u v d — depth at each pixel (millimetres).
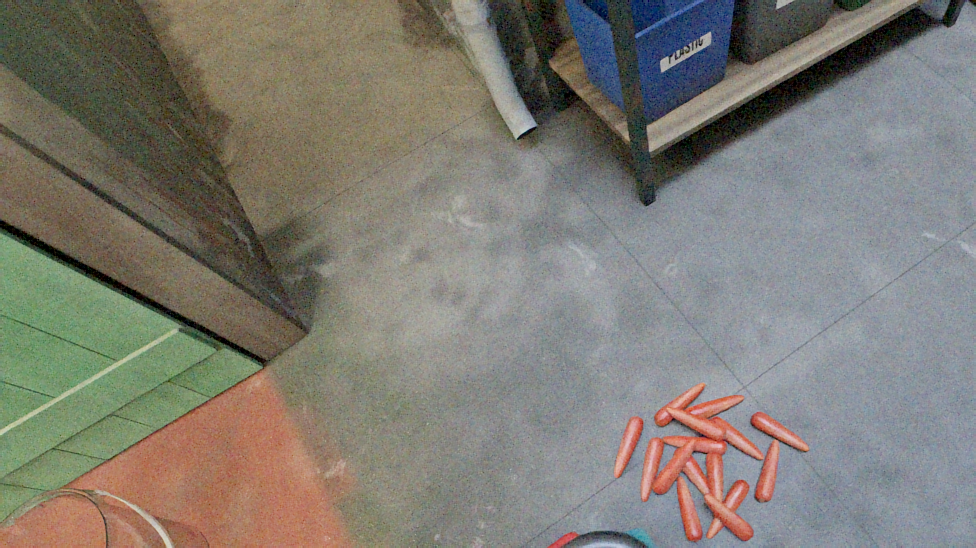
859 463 1142
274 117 1543
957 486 1118
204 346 1105
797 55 1301
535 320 1281
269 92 1579
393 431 1210
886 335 1230
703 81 1241
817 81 1483
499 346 1264
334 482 1180
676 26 1055
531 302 1297
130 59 1339
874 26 1333
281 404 1245
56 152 779
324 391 1250
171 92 1486
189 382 1171
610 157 1425
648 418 1193
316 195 1438
